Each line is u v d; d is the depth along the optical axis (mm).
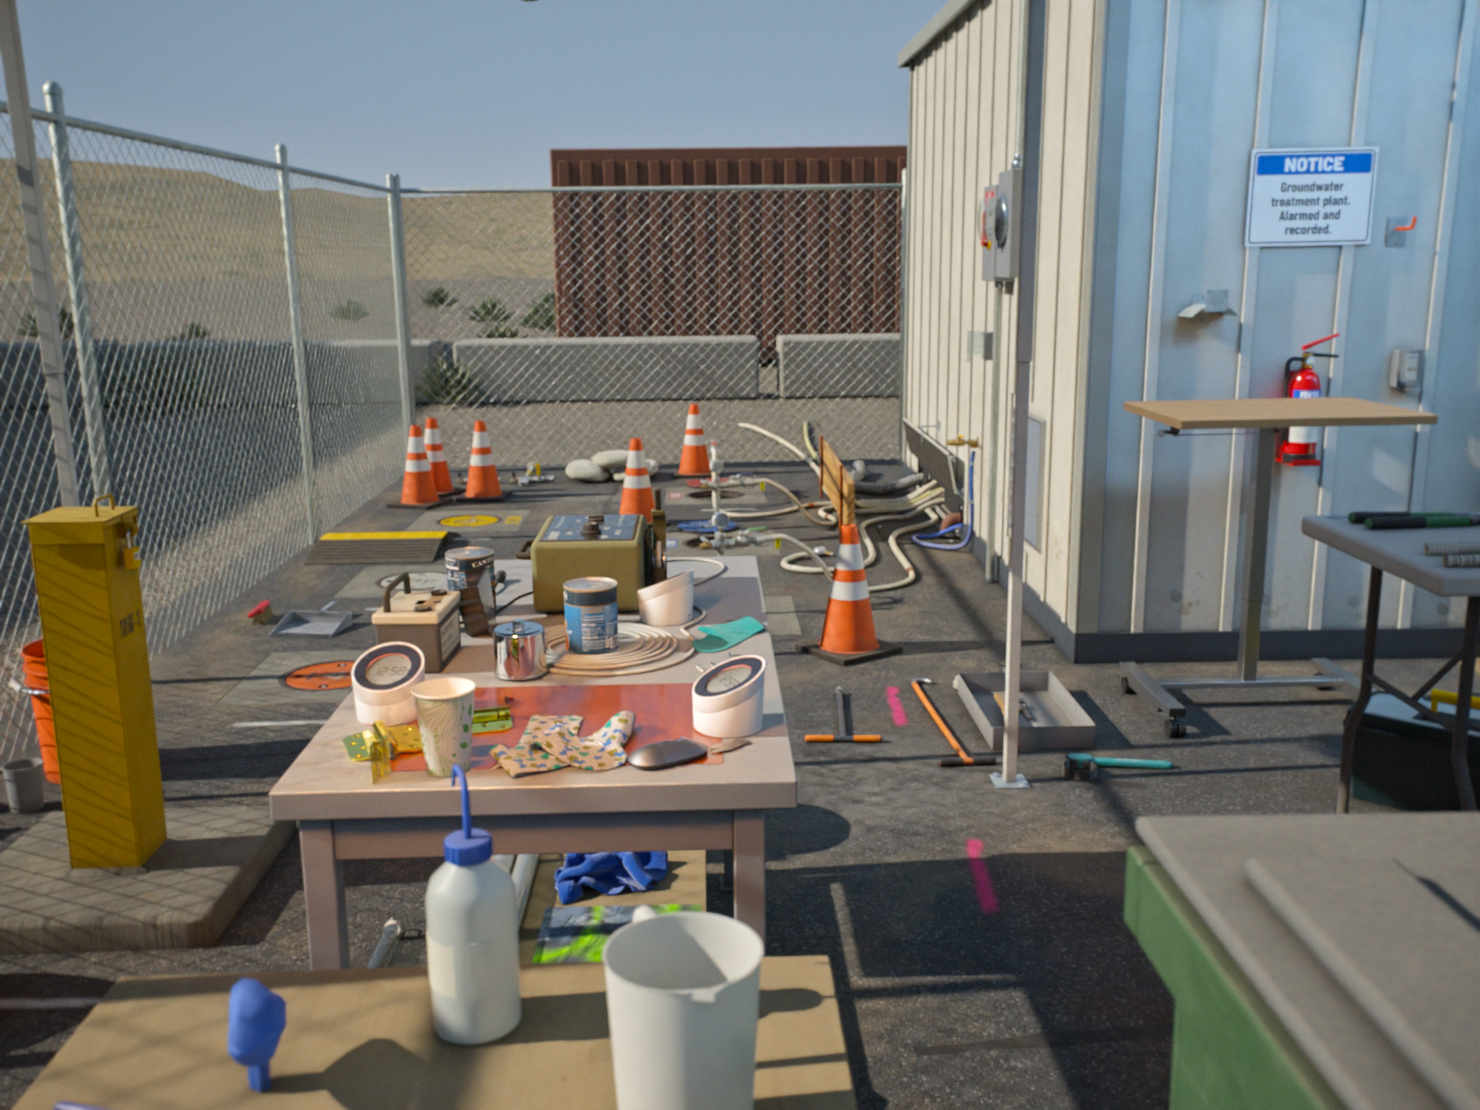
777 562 6334
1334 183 4393
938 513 7458
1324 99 4351
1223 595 4682
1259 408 4040
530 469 8908
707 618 2451
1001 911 2959
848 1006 2594
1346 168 4384
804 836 3348
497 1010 1132
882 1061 2419
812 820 3441
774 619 5342
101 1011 1198
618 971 997
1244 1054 775
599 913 2607
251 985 1100
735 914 1740
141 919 2846
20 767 3609
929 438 7195
